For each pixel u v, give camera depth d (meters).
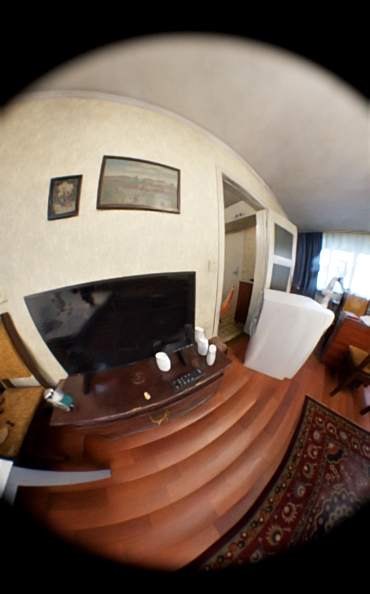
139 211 0.420
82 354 0.291
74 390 0.247
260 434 0.362
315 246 1.353
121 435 0.318
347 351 0.412
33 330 0.256
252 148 0.353
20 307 0.194
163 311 0.431
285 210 1.181
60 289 0.208
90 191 0.252
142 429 0.388
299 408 0.419
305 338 0.571
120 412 0.237
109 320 0.328
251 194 0.731
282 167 0.430
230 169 0.534
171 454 0.308
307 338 0.559
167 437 0.419
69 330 0.250
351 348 0.367
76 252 0.332
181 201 0.498
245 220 1.498
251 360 0.972
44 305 0.182
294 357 0.650
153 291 0.386
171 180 0.406
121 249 0.449
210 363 0.480
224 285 2.855
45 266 0.253
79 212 0.269
